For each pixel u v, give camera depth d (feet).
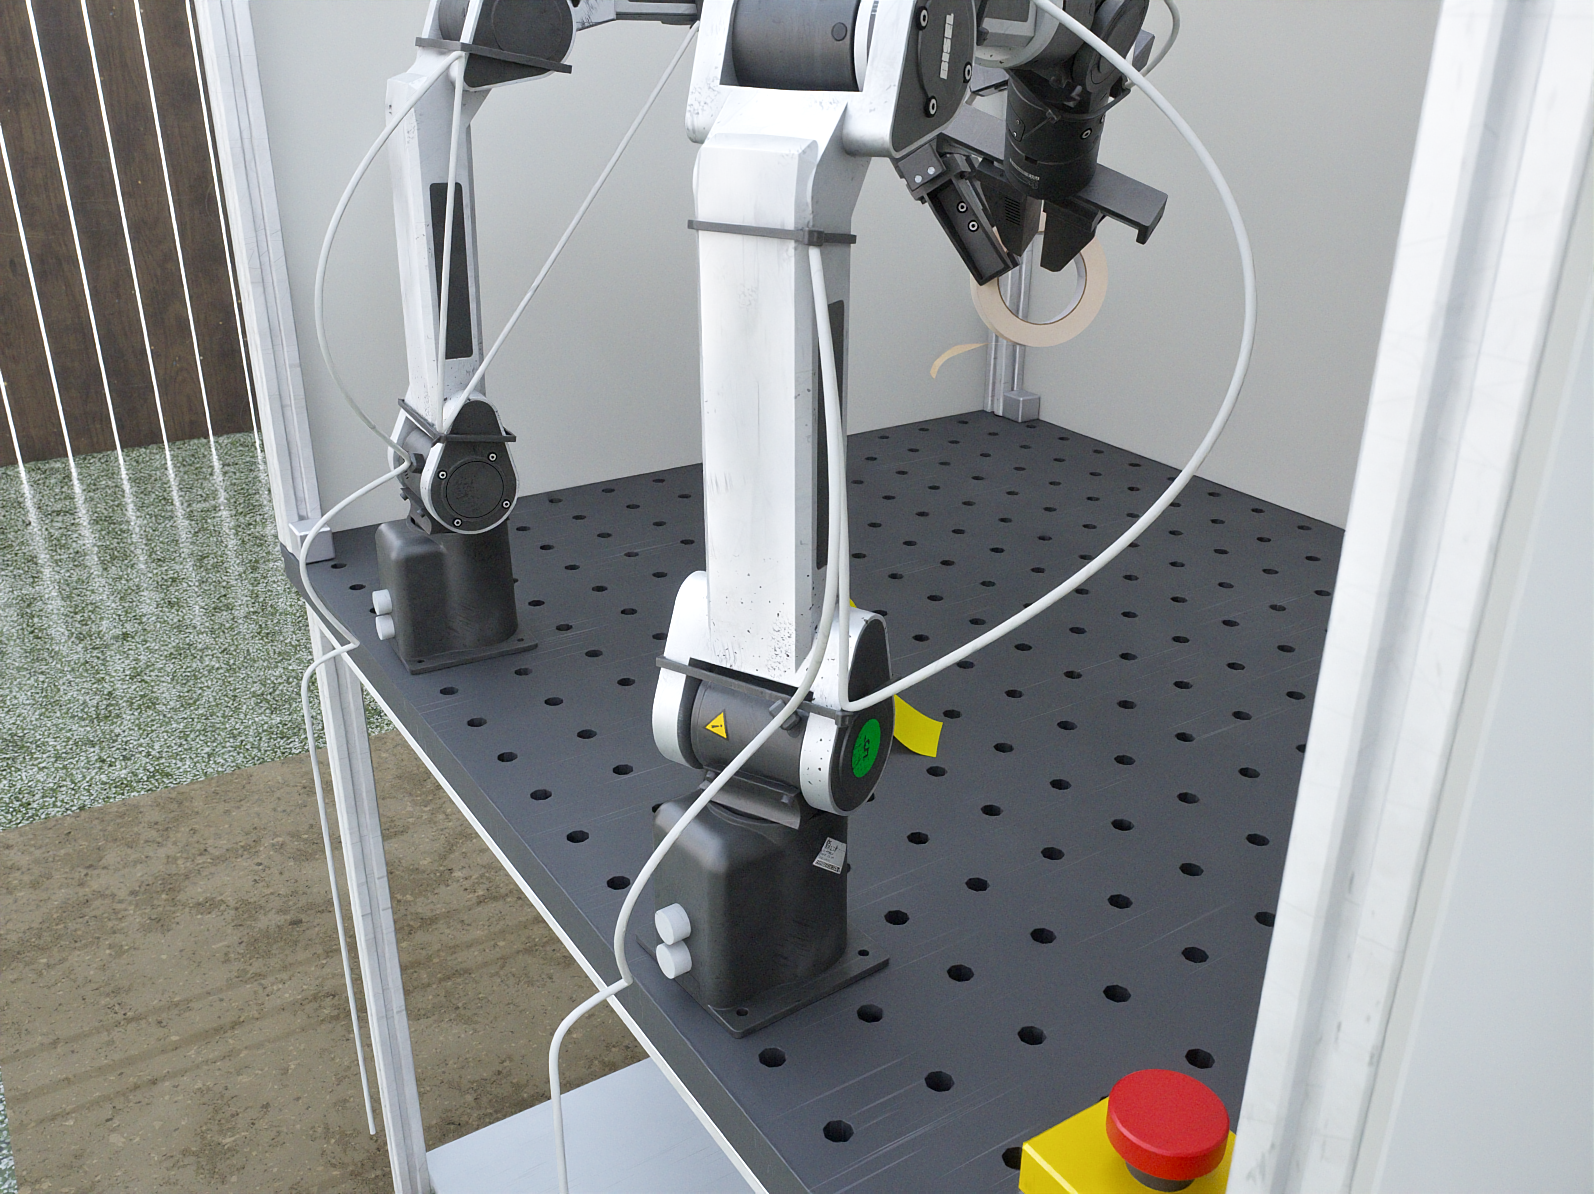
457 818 7.955
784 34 1.712
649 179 3.969
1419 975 0.884
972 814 2.546
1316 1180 1.000
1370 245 3.646
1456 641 0.810
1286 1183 1.058
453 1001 6.526
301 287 3.548
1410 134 3.485
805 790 1.918
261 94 3.253
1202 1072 1.944
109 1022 6.374
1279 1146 1.032
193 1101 5.930
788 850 1.995
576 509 4.004
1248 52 3.833
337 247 3.562
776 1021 2.032
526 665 3.086
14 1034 6.296
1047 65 2.297
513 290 3.861
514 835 2.489
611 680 3.023
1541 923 0.951
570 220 3.881
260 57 3.312
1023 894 2.322
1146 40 2.756
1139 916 2.270
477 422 2.899
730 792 2.009
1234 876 2.375
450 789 2.936
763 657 1.919
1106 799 2.597
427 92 2.674
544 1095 5.980
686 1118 4.873
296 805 8.066
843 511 1.721
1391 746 0.891
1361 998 0.929
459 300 2.852
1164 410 4.380
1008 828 2.504
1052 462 4.439
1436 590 0.814
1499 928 0.915
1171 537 3.841
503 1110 5.898
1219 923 2.255
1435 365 0.789
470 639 3.113
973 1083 1.921
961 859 2.414
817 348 1.729
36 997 6.526
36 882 7.357
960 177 3.085
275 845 7.691
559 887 2.334
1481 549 0.784
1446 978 0.896
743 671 1.940
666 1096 4.969
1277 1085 1.013
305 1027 6.355
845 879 2.113
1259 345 4.017
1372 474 0.834
